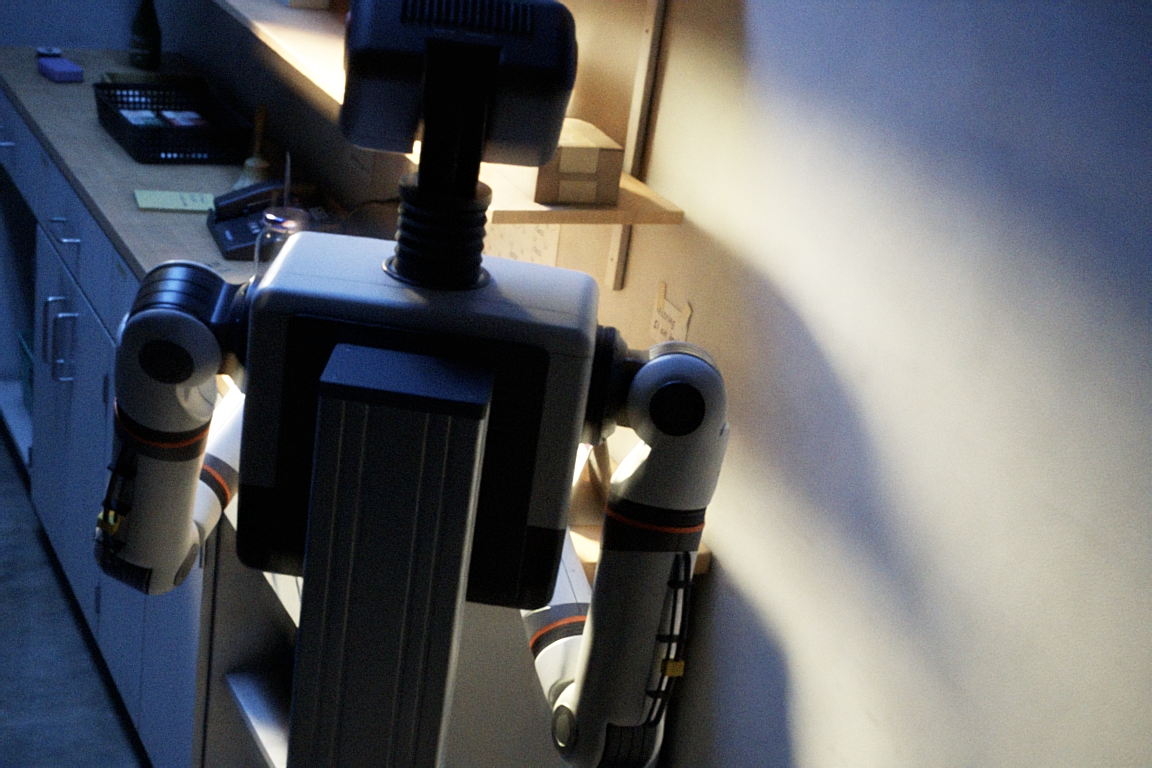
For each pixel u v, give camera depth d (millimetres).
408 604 1581
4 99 4053
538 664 1874
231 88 4106
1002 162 1839
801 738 2227
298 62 2846
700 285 2369
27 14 4674
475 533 1660
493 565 1672
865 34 2025
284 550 1677
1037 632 1836
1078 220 1748
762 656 2293
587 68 2606
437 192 1612
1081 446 1764
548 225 2743
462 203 1609
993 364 1870
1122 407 1712
